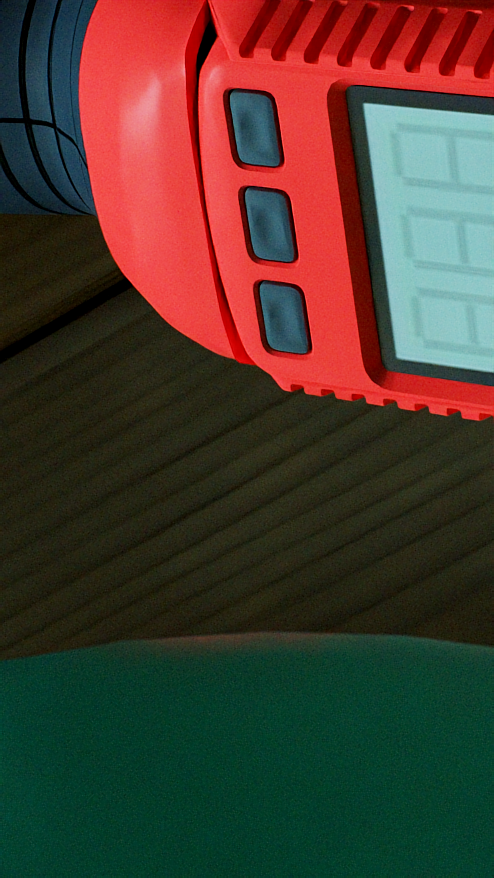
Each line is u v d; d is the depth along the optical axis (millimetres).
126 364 334
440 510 344
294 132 216
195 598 351
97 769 88
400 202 215
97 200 237
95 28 231
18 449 340
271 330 227
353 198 217
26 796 87
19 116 250
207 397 336
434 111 209
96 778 87
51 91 246
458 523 345
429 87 208
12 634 354
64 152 247
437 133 210
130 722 91
